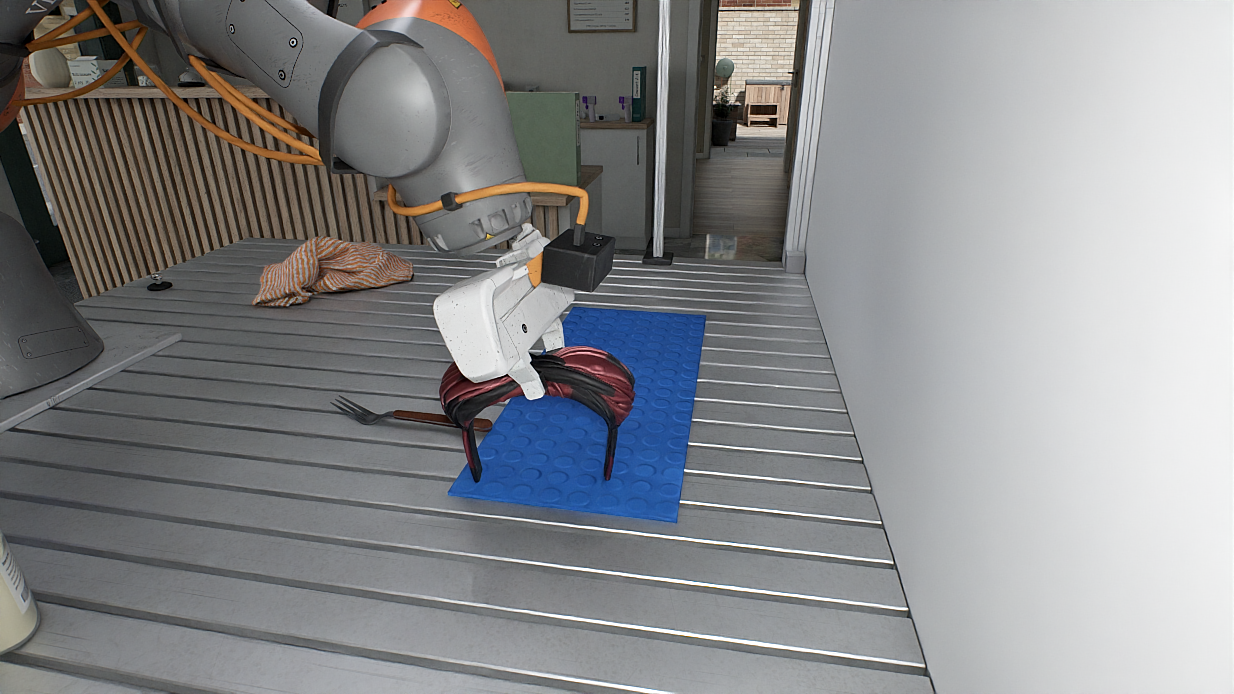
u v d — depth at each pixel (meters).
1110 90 0.282
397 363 0.908
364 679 0.446
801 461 0.688
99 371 0.859
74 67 2.255
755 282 1.233
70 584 0.524
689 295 1.166
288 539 0.576
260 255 1.406
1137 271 0.255
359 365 0.902
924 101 0.558
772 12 12.138
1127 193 0.265
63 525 0.591
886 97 0.698
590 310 1.086
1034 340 0.336
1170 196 0.239
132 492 0.637
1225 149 0.213
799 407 0.796
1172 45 0.242
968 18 0.463
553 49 4.170
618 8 3.999
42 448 0.709
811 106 1.198
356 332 1.011
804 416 0.774
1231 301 0.206
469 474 0.660
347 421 0.764
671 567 0.545
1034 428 0.329
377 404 0.801
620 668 0.454
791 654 0.472
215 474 0.666
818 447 0.712
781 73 12.540
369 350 0.948
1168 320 0.235
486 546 0.568
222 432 0.741
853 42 0.917
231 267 1.326
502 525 0.594
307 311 1.094
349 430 0.745
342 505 0.620
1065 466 0.298
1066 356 0.304
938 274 0.493
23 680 0.441
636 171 3.988
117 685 0.439
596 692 0.447
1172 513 0.226
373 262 1.318
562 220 2.211
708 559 0.554
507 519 0.605
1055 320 0.316
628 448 0.704
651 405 0.790
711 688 0.440
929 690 0.437
